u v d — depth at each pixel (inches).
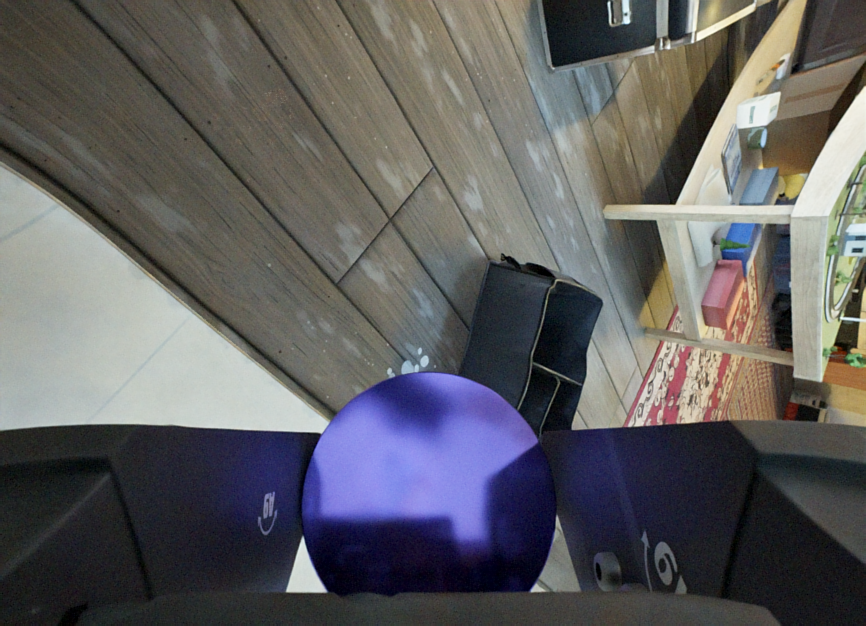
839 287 79.17
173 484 2.26
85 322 6.61
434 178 53.84
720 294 90.79
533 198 67.77
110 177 32.44
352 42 44.09
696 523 2.21
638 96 86.56
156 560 2.12
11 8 29.32
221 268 38.77
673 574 2.43
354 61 44.56
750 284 169.43
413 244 52.99
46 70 29.97
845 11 137.93
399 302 52.79
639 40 56.05
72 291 6.46
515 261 59.55
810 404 275.20
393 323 52.61
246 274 40.29
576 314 68.40
